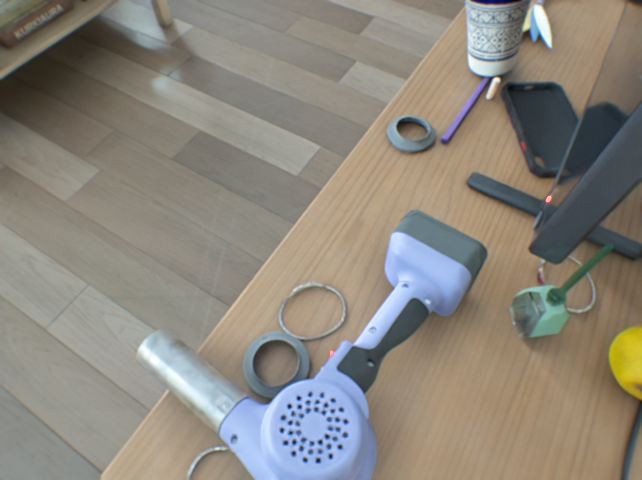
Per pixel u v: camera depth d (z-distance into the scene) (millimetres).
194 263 1029
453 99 571
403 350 393
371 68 1414
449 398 371
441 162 513
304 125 1274
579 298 420
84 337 932
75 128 1267
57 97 1340
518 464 343
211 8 1599
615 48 464
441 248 367
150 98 1336
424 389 375
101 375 889
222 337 399
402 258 373
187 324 948
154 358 344
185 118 1289
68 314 959
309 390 288
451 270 354
